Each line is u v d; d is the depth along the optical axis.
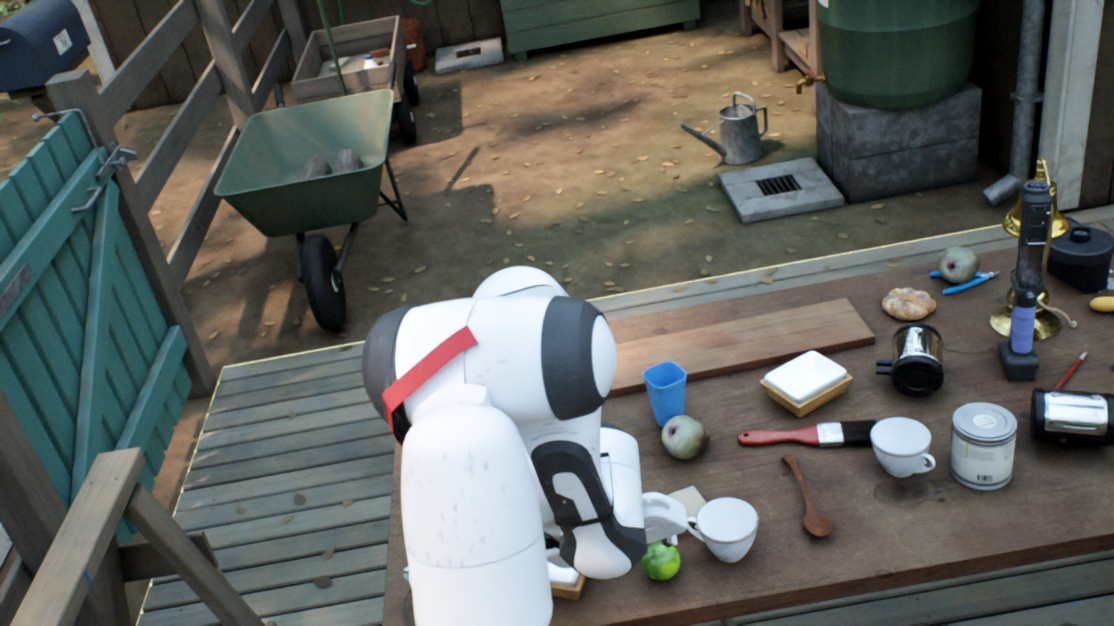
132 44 6.254
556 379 0.791
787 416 1.701
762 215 3.878
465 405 0.785
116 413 2.817
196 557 2.038
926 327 1.702
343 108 4.216
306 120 4.222
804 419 1.688
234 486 3.026
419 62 6.168
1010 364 1.669
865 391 1.724
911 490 1.512
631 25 5.974
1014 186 3.626
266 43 6.319
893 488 1.521
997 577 2.301
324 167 4.082
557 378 0.790
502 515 0.754
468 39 6.412
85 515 1.837
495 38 6.397
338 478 2.978
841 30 3.598
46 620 1.624
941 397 1.679
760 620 2.309
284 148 4.241
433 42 6.403
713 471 1.616
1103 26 3.242
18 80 3.374
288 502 2.921
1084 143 3.432
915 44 3.497
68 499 2.475
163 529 1.971
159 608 2.652
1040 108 3.517
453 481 0.745
